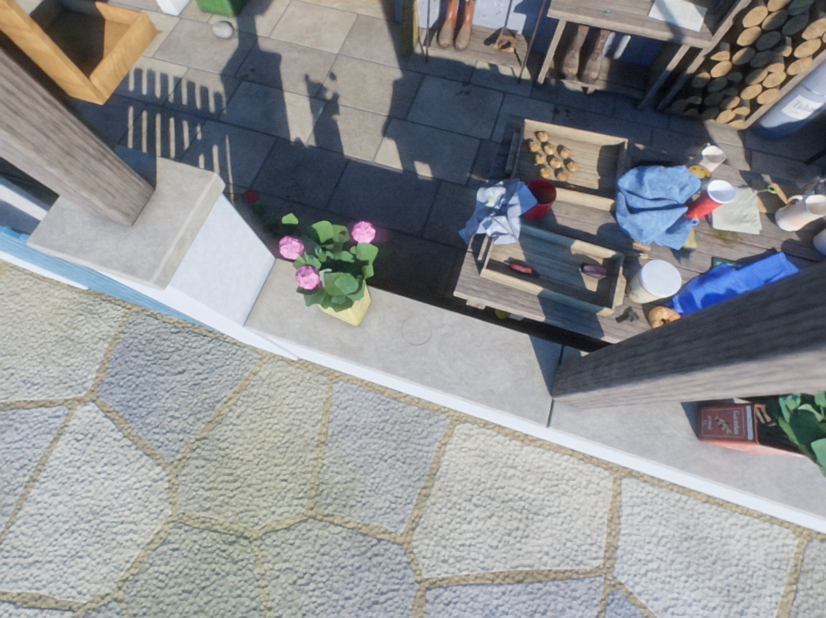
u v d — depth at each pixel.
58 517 1.557
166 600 1.458
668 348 0.606
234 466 1.614
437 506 1.555
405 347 1.142
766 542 1.500
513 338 1.148
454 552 1.500
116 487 1.592
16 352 1.791
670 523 1.525
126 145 2.193
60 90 0.616
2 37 0.533
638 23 1.838
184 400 1.708
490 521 1.535
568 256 1.051
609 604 1.439
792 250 1.059
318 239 0.916
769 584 1.454
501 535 1.518
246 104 2.286
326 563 1.492
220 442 1.647
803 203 1.003
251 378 1.741
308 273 0.774
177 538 1.527
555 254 1.053
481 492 1.570
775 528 1.516
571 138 1.181
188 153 2.168
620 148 1.157
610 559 1.489
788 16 1.645
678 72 2.162
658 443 1.044
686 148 2.142
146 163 0.849
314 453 1.631
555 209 1.111
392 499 1.565
